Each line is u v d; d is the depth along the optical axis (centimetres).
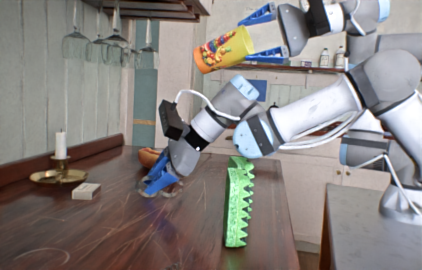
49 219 58.4
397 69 47.5
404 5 259.1
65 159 77.8
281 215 66.9
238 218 49.8
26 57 80.0
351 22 73.6
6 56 74.3
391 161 90.1
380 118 59.1
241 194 49.3
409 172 88.2
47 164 87.7
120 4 99.0
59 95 93.0
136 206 66.6
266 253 51.0
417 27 259.5
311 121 52.8
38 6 82.8
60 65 92.4
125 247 50.0
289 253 51.5
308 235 245.9
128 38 127.1
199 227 58.5
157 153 95.0
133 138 260.6
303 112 52.5
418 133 56.6
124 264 45.4
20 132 80.0
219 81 286.1
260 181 90.9
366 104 49.5
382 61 48.2
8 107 75.9
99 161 101.7
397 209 89.9
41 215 59.9
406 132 57.3
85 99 106.0
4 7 73.2
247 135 52.9
